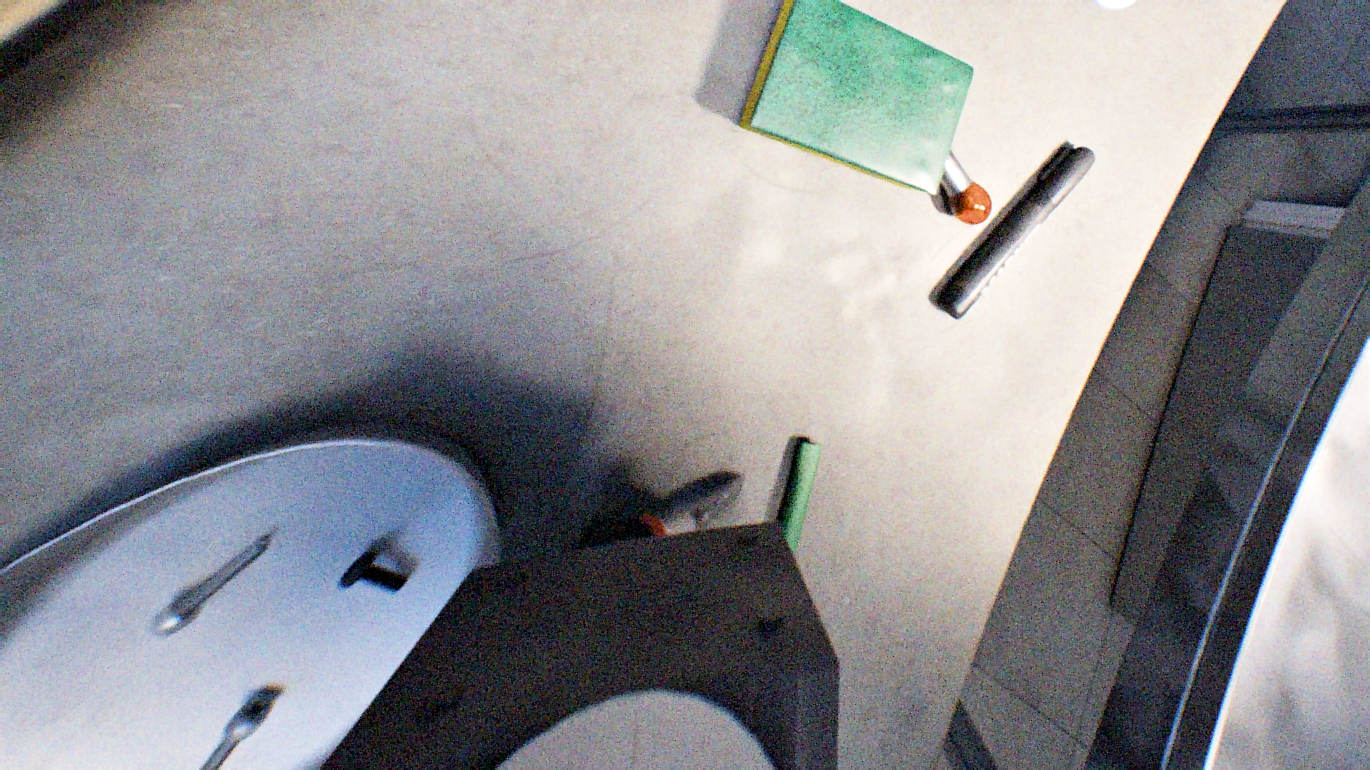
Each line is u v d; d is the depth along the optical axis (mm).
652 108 248
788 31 241
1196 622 402
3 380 185
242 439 200
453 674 127
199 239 197
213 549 197
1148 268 1561
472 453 220
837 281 281
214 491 197
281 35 204
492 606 149
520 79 229
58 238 188
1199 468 1427
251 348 200
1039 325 332
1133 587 1413
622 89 243
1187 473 1440
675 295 249
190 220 196
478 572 167
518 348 226
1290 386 462
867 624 281
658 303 246
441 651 135
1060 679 1371
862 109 254
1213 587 408
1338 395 440
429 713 117
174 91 196
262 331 201
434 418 216
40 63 188
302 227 204
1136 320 1534
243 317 200
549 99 232
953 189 293
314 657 206
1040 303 333
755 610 141
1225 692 375
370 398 210
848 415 281
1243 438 455
